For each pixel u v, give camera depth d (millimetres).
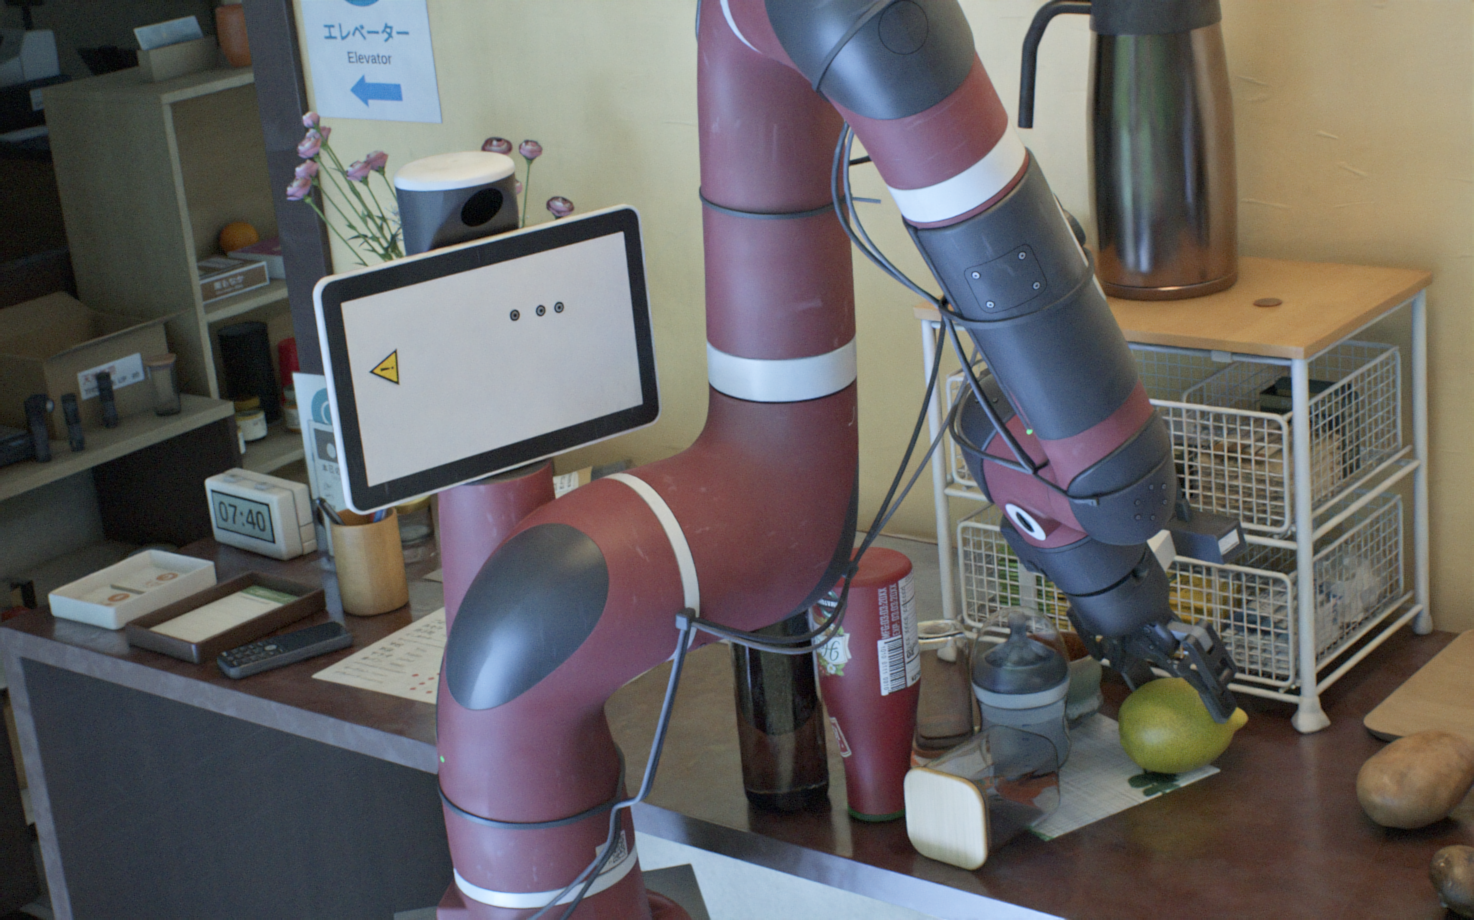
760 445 1726
